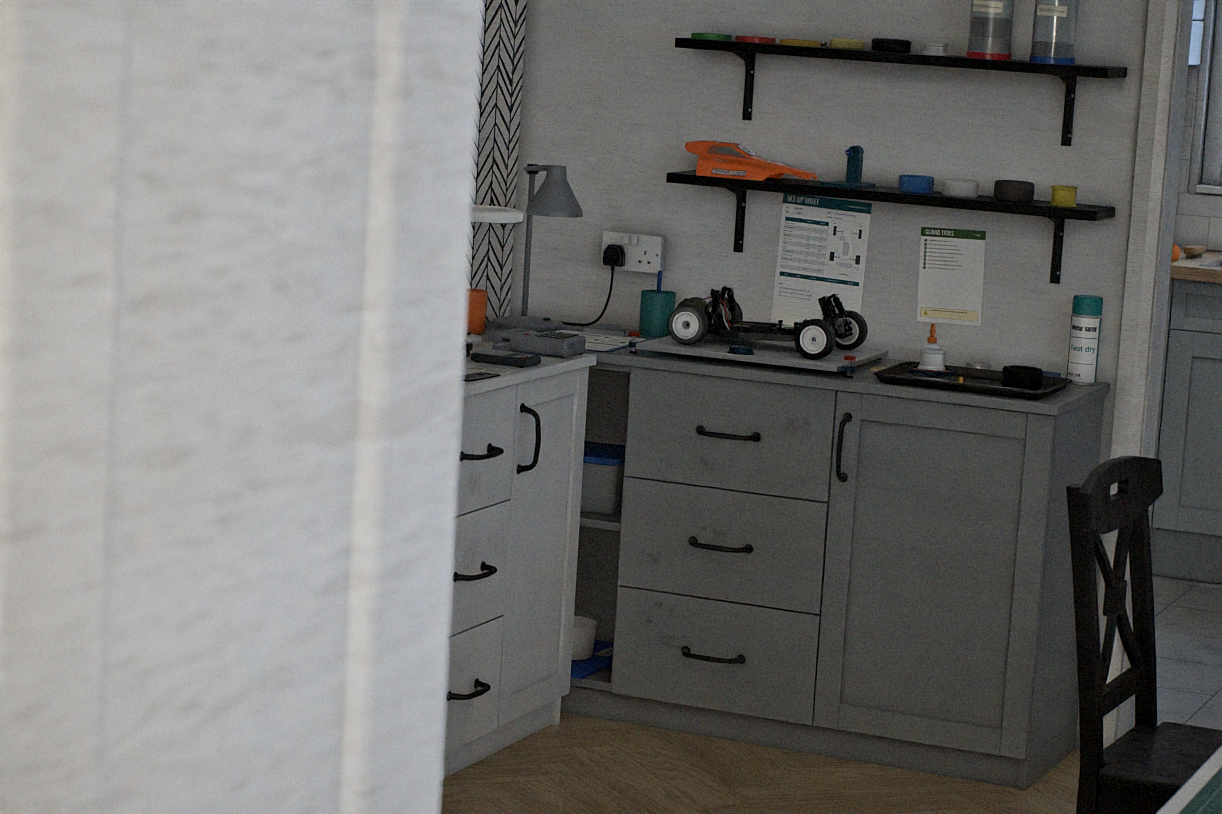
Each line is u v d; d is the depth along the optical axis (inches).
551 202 259.39
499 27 269.06
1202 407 333.91
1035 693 245.18
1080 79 254.35
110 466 59.75
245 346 64.93
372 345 70.09
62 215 57.13
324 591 69.62
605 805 234.22
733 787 241.61
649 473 255.06
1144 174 252.58
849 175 260.10
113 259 58.97
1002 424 242.31
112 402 59.54
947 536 245.52
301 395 67.52
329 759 70.82
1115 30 252.71
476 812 230.17
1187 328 333.28
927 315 261.99
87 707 59.94
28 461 57.01
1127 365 254.98
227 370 64.33
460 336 73.92
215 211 63.11
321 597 69.52
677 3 267.97
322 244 67.63
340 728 71.17
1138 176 252.80
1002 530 243.62
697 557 254.17
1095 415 253.63
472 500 235.06
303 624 68.85
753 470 251.27
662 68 269.23
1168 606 323.88
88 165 57.77
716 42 259.84
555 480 250.55
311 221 67.03
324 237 67.68
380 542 71.13
